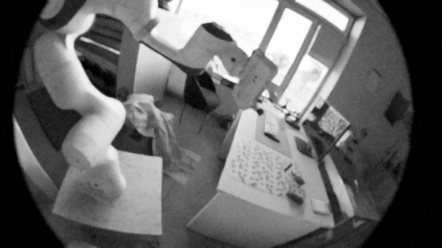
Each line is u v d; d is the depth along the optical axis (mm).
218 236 826
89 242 491
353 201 480
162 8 1251
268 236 661
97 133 283
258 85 353
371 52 1067
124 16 250
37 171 416
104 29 1226
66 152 213
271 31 1656
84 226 456
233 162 657
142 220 436
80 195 381
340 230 1095
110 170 382
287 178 677
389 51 922
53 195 543
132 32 302
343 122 676
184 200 1090
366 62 1149
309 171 794
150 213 474
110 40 1319
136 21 270
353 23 1191
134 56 1144
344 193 556
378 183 1205
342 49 1410
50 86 196
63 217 285
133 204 474
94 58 1301
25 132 705
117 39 1244
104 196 431
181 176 1284
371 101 1290
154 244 638
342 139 1315
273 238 662
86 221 318
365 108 1362
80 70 257
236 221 651
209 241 846
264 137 945
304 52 1641
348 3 990
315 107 1094
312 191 642
